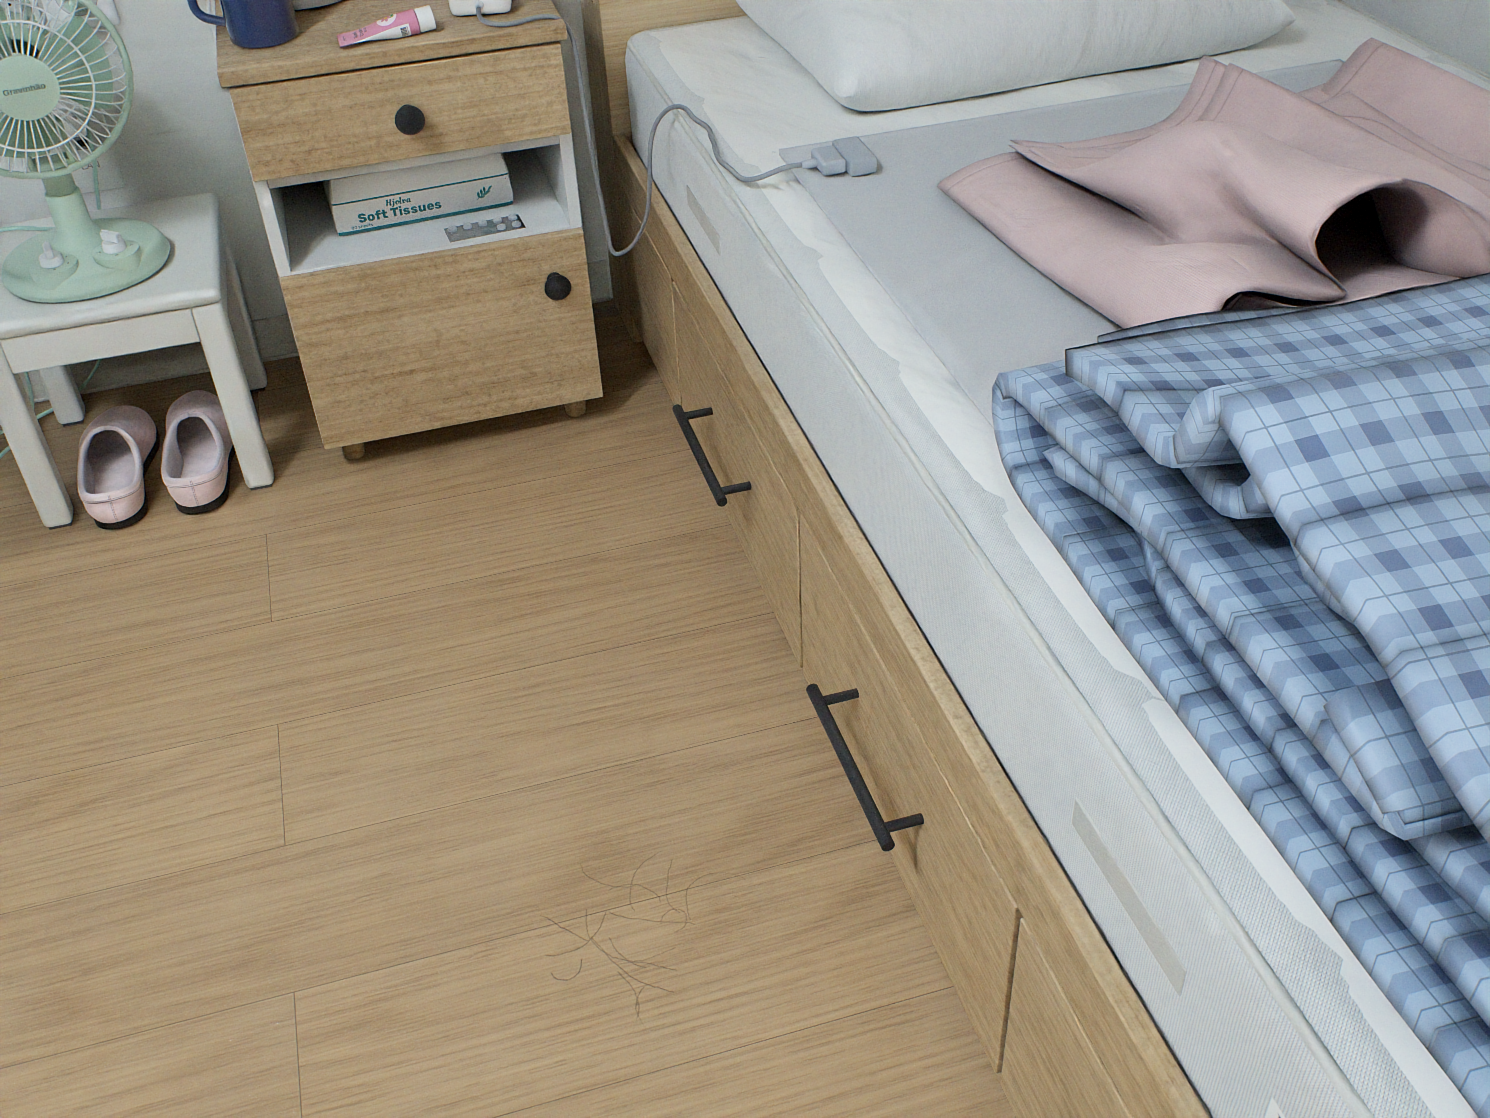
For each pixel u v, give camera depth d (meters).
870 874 1.408
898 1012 1.288
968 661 1.099
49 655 1.708
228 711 1.622
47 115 1.691
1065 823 0.978
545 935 1.368
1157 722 0.895
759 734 1.560
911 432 1.162
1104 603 0.932
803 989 1.310
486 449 2.006
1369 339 0.901
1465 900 0.687
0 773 1.561
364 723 1.598
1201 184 1.248
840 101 1.614
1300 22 1.820
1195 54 1.720
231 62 1.628
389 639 1.705
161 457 2.023
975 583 1.050
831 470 1.359
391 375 1.890
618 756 1.543
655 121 1.703
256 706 1.626
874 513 1.254
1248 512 0.788
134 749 1.581
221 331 1.801
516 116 1.734
